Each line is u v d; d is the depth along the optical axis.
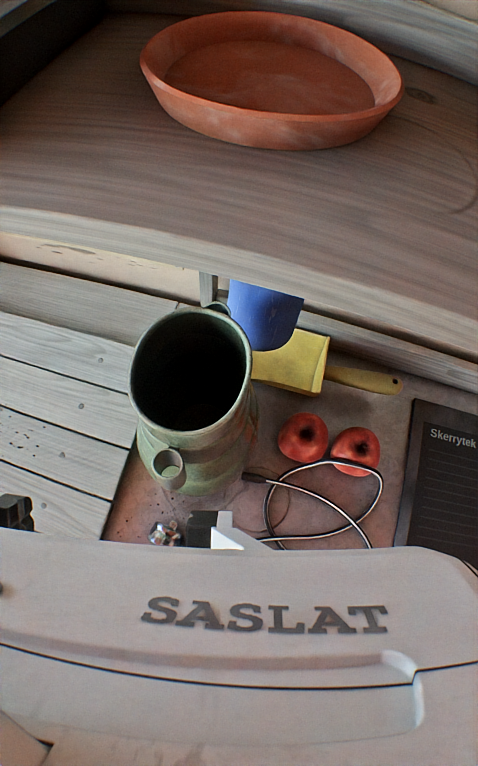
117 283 0.699
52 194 0.151
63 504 0.517
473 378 0.592
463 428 0.605
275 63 0.193
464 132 0.191
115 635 0.053
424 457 0.585
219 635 0.055
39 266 0.707
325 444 0.539
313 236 0.149
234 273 0.157
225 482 0.450
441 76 0.219
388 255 0.148
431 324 0.150
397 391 0.560
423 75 0.216
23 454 0.538
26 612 0.055
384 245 0.150
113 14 0.232
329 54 0.201
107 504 0.522
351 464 0.521
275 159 0.165
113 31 0.218
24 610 0.055
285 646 0.052
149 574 0.072
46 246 0.637
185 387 0.562
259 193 0.156
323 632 0.055
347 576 0.073
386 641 0.052
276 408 0.608
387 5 0.190
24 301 0.651
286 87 0.182
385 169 0.169
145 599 0.063
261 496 0.559
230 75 0.184
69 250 0.633
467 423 0.608
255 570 0.075
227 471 0.434
